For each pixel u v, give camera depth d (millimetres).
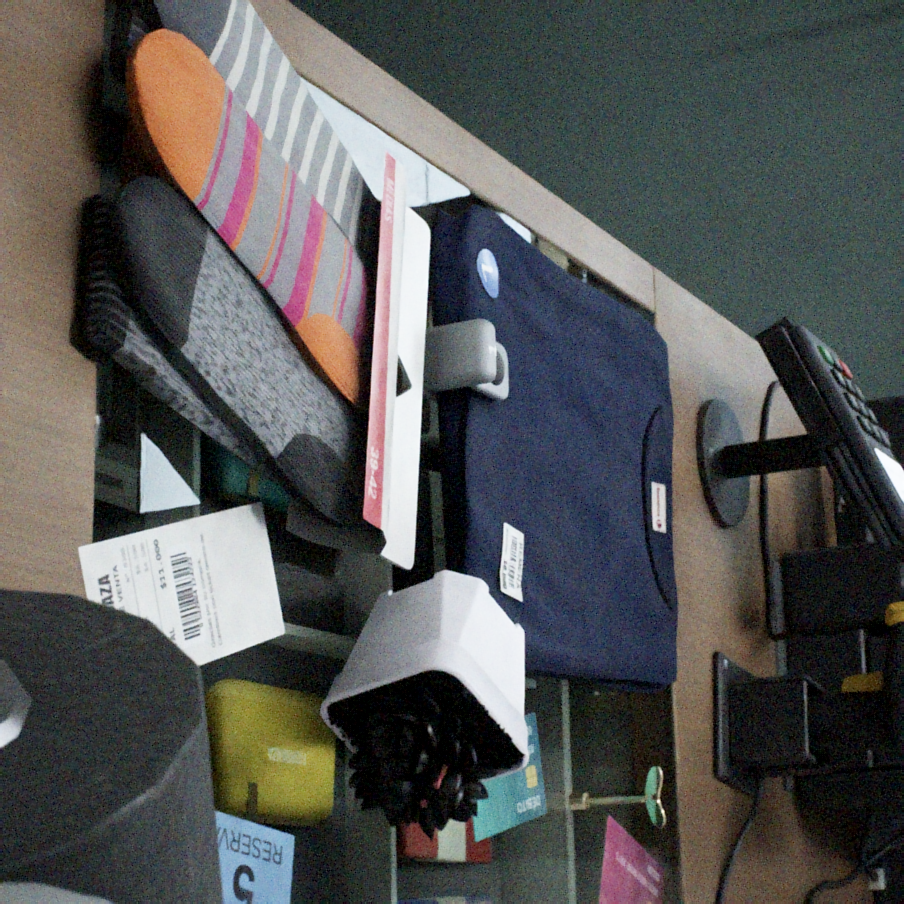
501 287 1049
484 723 853
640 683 1169
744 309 2198
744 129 2243
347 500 862
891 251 2129
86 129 771
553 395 1081
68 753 54
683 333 1339
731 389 1412
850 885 1505
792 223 2191
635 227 2286
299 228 839
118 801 52
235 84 821
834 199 2173
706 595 1312
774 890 1353
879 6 2193
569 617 1063
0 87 728
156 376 765
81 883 51
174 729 55
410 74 2485
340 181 891
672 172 2277
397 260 902
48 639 60
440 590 879
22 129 736
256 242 810
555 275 1112
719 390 1389
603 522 1120
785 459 1335
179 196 775
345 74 964
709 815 1264
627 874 1136
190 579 793
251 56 835
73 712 56
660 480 1228
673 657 1200
